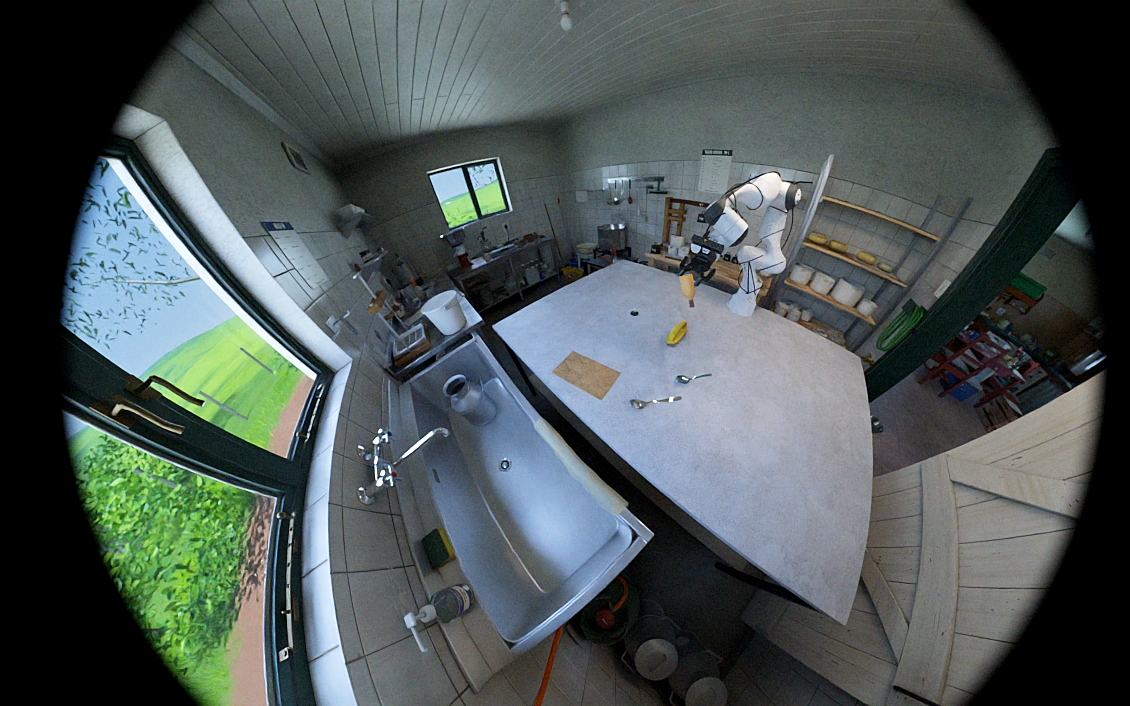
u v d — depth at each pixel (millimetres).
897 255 576
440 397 999
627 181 2035
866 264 691
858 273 871
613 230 2275
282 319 324
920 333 432
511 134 1859
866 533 214
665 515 974
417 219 1776
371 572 187
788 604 354
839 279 1019
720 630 462
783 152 846
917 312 438
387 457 478
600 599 516
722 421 591
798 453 450
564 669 259
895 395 991
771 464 454
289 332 353
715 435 562
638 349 879
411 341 973
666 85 1009
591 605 501
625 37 504
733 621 476
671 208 1782
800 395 587
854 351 937
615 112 1498
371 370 669
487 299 2622
